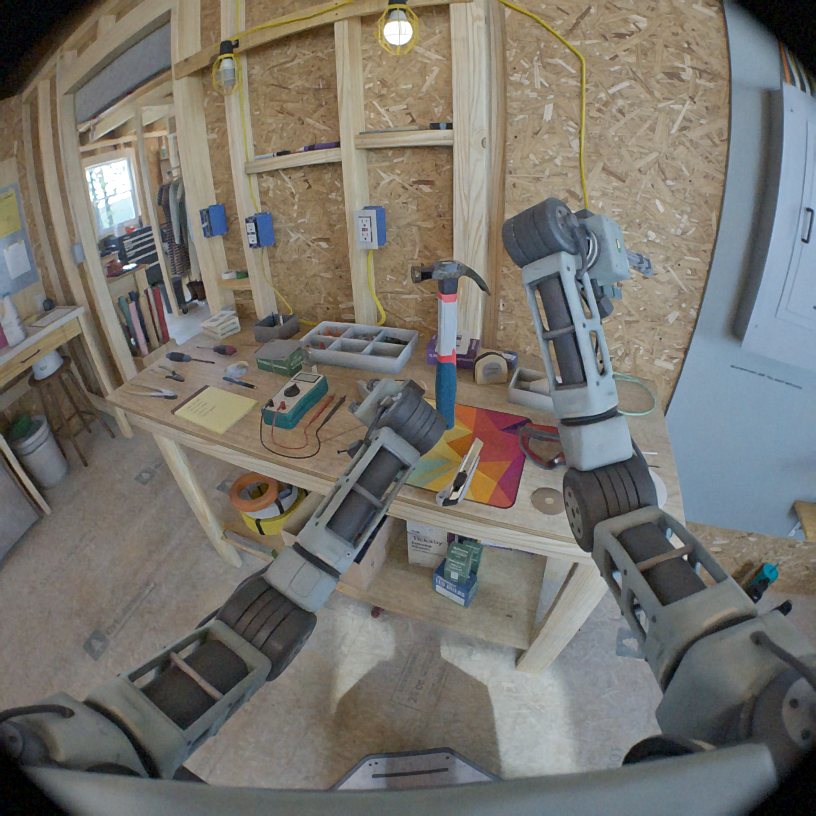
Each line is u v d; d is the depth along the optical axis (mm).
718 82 454
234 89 857
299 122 938
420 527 1118
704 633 185
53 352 1682
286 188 1083
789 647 133
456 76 689
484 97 703
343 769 857
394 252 1096
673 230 706
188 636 286
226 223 1232
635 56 508
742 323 689
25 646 969
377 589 1172
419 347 1083
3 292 1478
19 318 1311
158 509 1700
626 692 981
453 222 914
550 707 990
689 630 192
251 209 1113
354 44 722
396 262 1113
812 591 1026
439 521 707
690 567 259
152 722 182
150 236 4664
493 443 751
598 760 810
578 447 388
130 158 4090
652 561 274
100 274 1647
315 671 1130
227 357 1090
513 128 717
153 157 4538
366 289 1134
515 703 1017
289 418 788
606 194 727
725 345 774
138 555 1470
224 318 1203
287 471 799
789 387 735
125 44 805
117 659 1058
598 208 753
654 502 352
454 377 717
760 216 570
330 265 1195
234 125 922
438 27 670
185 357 1070
